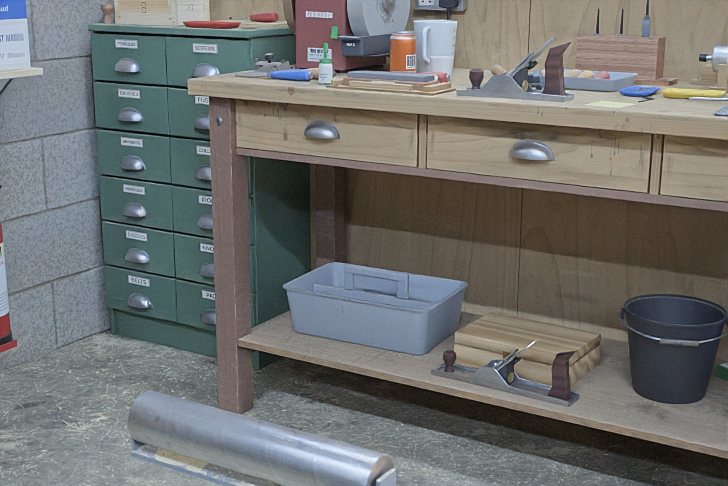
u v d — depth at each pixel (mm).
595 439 2716
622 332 2843
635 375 2430
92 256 3419
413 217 3105
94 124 3348
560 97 2212
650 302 2514
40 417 2838
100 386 3046
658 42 2503
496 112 2222
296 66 2846
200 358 3264
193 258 3188
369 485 1053
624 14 2657
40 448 2657
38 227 3207
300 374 3140
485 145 2313
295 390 3022
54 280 3292
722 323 2349
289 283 2835
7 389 3023
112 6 3199
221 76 2694
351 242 3239
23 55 2875
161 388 3033
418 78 2357
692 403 2391
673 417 2317
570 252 2871
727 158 2051
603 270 2833
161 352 3314
